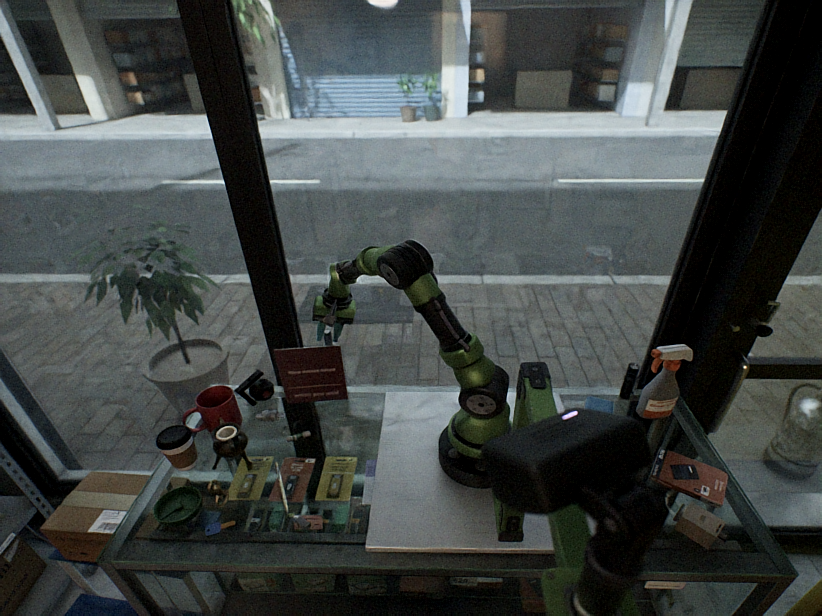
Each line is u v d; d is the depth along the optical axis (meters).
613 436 0.294
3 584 1.443
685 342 1.318
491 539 0.844
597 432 0.298
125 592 0.900
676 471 0.969
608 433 0.295
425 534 0.853
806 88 0.894
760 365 1.260
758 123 0.998
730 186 1.080
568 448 0.285
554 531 0.401
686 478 0.954
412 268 0.763
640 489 0.273
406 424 1.094
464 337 0.826
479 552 0.835
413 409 1.138
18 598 1.495
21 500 1.462
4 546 1.348
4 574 1.447
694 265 1.199
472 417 0.887
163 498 0.930
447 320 0.803
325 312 1.106
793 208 1.007
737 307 1.140
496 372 0.885
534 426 0.336
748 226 1.059
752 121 0.998
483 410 0.867
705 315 1.228
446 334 0.817
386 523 0.873
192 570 0.845
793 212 1.012
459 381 0.853
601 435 0.294
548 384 0.557
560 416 0.344
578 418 0.331
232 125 1.030
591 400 1.142
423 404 1.153
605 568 0.288
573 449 0.284
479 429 0.885
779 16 0.890
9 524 1.390
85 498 1.292
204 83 0.983
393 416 1.118
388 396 1.180
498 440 0.325
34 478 1.801
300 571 0.837
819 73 0.863
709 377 1.272
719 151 1.052
